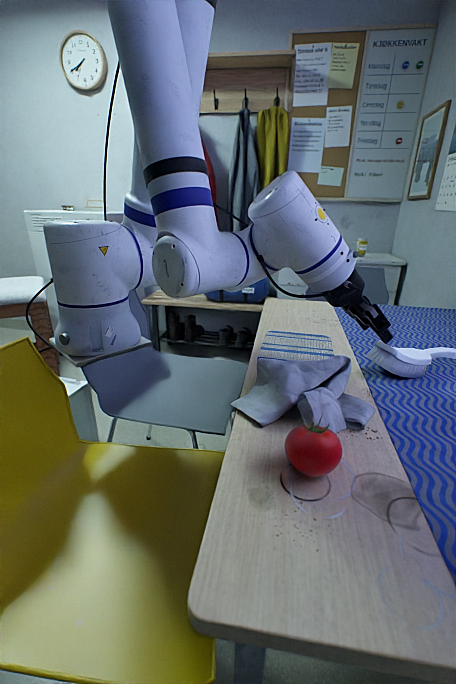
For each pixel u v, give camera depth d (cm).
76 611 52.7
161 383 122.7
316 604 29.6
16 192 245.0
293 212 49.5
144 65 44.5
